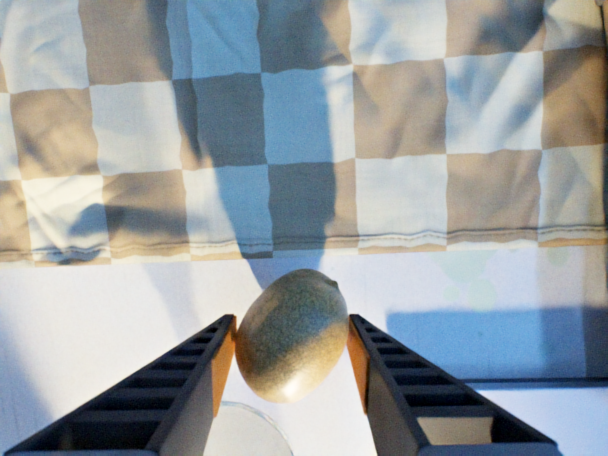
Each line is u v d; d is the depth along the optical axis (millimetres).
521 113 131
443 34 129
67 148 145
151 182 144
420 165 136
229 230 144
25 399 163
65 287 154
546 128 131
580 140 131
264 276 147
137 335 155
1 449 167
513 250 139
